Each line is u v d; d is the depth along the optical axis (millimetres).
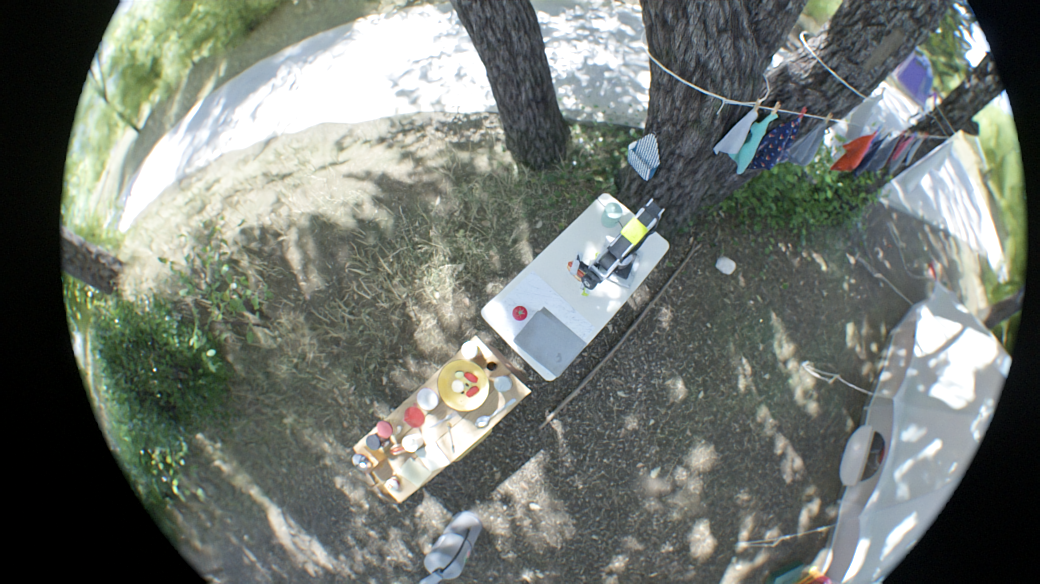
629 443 1647
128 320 399
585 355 1900
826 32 856
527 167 2428
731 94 1040
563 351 1277
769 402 1673
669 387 1795
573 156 2453
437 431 1252
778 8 729
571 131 2638
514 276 2128
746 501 1340
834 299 1965
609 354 1876
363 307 1768
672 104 1230
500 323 1335
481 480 1540
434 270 1993
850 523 753
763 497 1324
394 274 1883
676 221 1975
